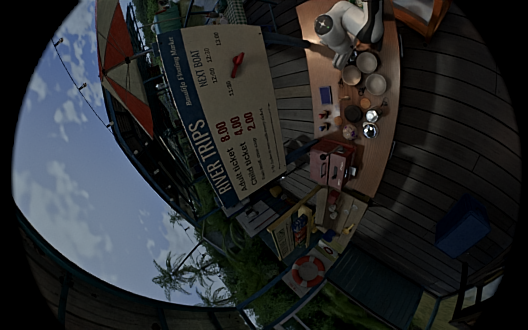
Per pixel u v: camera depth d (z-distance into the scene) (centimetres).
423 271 89.6
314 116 81.0
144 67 433.1
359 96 51.1
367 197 89.9
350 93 54.0
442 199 64.8
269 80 48.0
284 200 364.6
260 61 41.9
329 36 23.9
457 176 45.9
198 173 811.5
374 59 33.1
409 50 41.0
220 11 77.4
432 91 44.2
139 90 132.6
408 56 45.2
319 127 75.2
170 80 27.8
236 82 40.8
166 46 21.7
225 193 56.1
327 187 112.3
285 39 43.5
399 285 115.0
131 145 223.4
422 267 91.9
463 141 33.6
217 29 27.3
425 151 72.3
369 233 175.5
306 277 189.5
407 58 47.1
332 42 26.6
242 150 53.7
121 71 83.0
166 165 439.0
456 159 44.2
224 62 34.9
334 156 68.1
